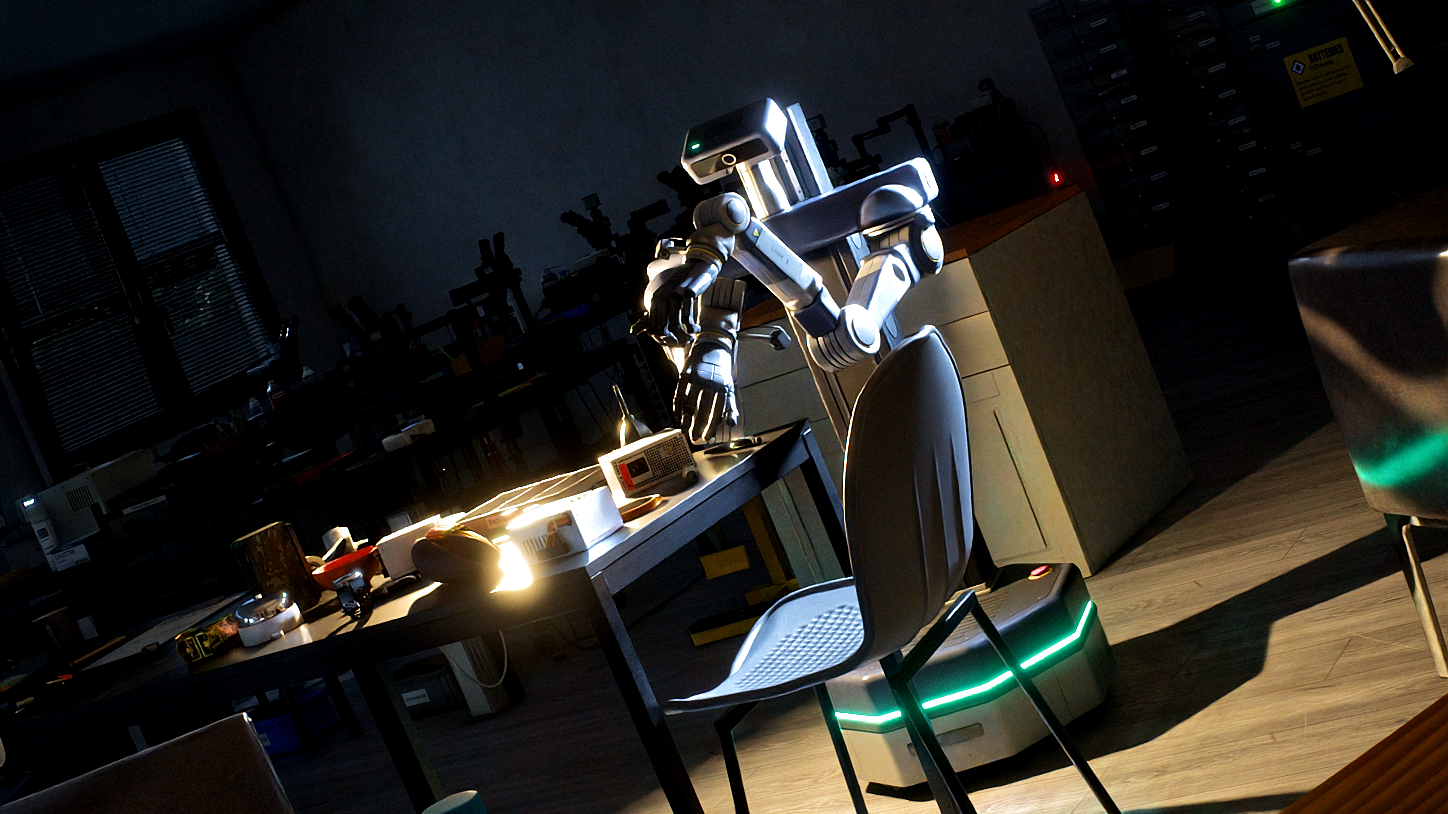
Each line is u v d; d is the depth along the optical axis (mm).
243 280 11184
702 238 3493
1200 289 8421
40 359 9911
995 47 9433
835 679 4033
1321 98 8239
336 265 11531
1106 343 5302
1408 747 1170
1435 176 3795
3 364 9813
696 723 5129
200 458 7278
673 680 5636
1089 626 4046
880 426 2987
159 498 6494
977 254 4943
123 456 7033
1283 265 8186
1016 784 3847
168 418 10510
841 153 9940
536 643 6581
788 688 3046
